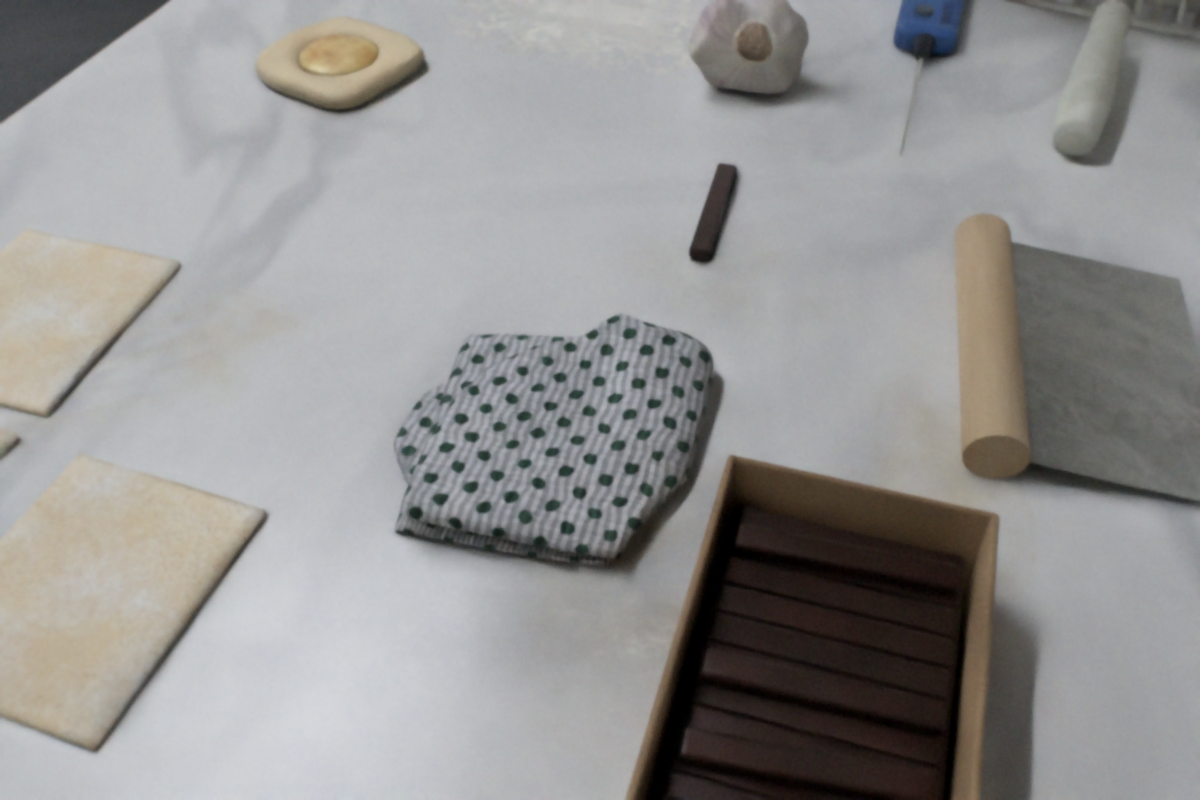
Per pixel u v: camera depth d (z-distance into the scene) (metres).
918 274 0.571
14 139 0.653
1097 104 0.633
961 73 0.709
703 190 0.621
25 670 0.407
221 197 0.614
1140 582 0.441
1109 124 0.669
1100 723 0.399
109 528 0.452
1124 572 0.444
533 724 0.398
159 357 0.527
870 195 0.618
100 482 0.469
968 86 0.698
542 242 0.588
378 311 0.550
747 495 0.437
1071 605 0.433
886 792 0.347
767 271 0.572
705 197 0.616
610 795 0.380
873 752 0.363
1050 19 0.759
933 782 0.349
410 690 0.407
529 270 0.572
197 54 0.721
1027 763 0.388
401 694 0.406
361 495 0.469
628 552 0.450
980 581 0.400
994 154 0.647
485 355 0.509
